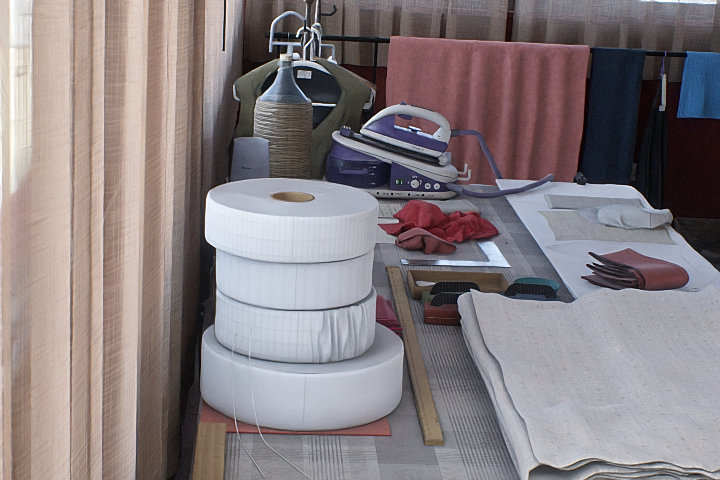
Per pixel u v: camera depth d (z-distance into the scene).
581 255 3.308
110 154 1.183
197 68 2.610
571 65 6.867
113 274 1.213
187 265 2.566
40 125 0.788
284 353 2.245
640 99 7.228
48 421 0.844
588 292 2.778
